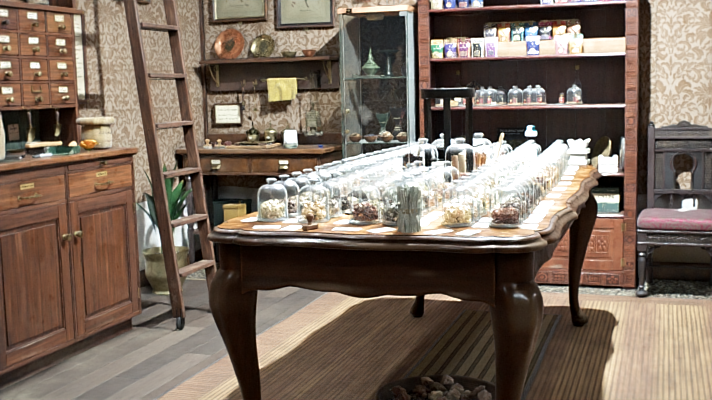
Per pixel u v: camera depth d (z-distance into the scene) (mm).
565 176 3835
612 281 5175
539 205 2927
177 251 5445
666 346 3991
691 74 5184
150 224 5602
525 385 3513
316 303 4967
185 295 5258
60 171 3882
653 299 4863
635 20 4966
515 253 2352
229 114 6152
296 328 4455
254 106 6109
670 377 3570
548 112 5479
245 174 5711
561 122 5461
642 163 5354
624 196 5099
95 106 5029
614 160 5110
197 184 4782
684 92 5205
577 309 4340
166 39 5742
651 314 4550
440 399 3162
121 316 4340
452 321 4517
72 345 4060
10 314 3599
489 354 3932
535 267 2688
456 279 2413
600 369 3696
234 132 6176
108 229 4235
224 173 5757
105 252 4215
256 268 2591
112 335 4358
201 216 4710
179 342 4268
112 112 5186
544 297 4976
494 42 5269
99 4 5052
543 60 5452
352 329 4412
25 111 4438
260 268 2588
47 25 4246
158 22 5639
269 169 5653
